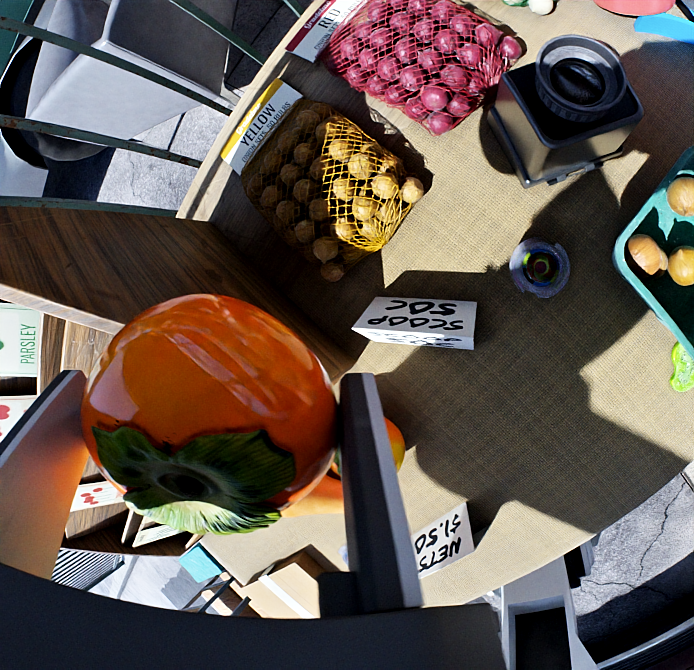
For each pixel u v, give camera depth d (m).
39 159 1.174
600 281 0.223
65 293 0.146
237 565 0.489
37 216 0.163
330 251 0.264
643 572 0.878
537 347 0.254
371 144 0.239
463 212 0.255
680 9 0.120
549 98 0.136
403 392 0.307
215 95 0.813
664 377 0.213
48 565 0.052
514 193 0.236
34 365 0.191
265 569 0.459
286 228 0.300
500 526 0.297
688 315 0.188
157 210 0.574
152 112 0.832
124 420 0.059
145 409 0.059
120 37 0.467
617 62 0.109
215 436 0.060
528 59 0.199
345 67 0.243
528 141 0.173
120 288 0.181
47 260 0.149
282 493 0.075
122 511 0.395
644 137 0.180
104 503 0.326
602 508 0.252
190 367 0.061
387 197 0.244
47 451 0.061
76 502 0.286
